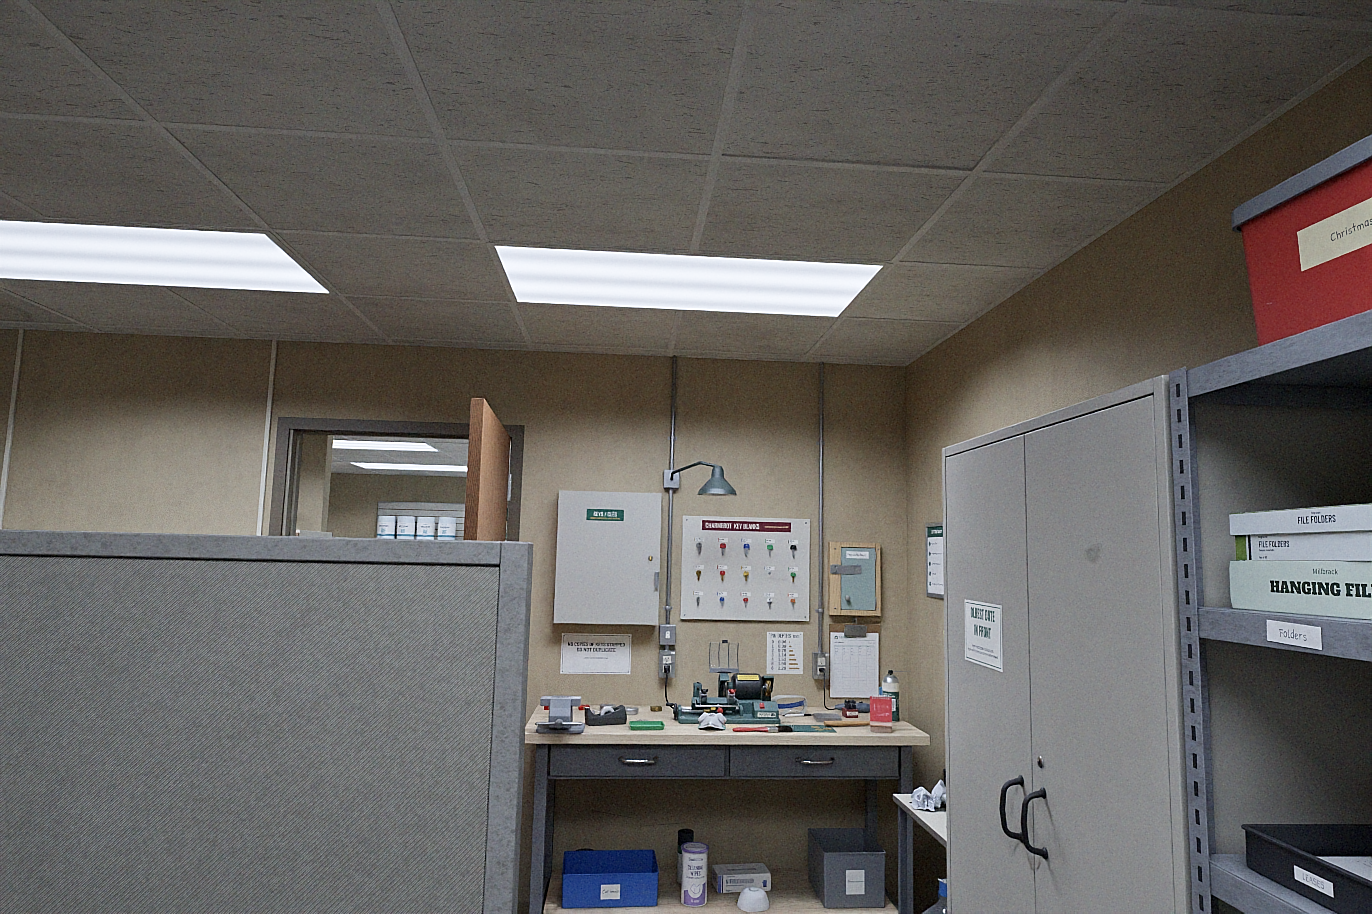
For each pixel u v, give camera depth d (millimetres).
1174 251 2032
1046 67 1579
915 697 3697
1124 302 2230
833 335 3466
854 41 1511
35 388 3632
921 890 3551
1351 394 1313
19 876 986
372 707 1040
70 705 1012
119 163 2051
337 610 1050
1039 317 2690
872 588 3793
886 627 3818
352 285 2954
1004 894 1782
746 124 1806
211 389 3693
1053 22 1447
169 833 1005
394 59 1591
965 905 1976
